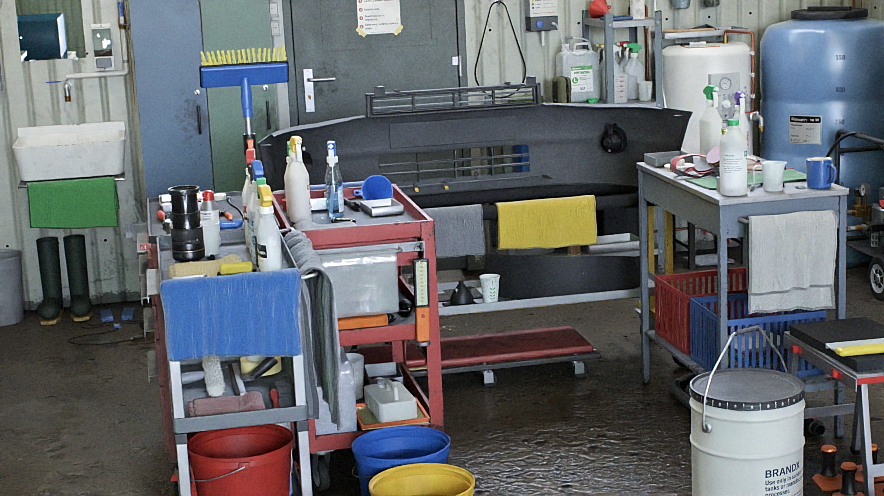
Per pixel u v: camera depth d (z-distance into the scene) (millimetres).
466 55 7395
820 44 7089
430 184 5870
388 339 4582
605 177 5940
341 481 4792
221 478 3902
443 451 4282
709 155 5097
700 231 7844
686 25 7593
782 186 4860
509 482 4717
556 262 5694
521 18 7426
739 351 4897
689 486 4618
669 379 5688
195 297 3638
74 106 7067
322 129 5724
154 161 6721
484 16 7375
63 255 7197
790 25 7260
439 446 4432
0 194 7080
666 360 5933
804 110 7185
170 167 6740
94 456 5130
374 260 4575
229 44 6683
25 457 5152
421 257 4600
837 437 4966
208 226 4247
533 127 5941
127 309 7045
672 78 7274
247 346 3692
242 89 4302
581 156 5961
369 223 4718
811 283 4755
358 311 4890
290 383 4152
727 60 7164
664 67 7328
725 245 4744
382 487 4116
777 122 7311
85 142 6716
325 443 4609
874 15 7634
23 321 7010
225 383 4180
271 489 3947
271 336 3695
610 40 7114
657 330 5529
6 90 6995
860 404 4251
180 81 6673
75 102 7065
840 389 4930
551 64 7492
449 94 7423
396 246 4518
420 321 4548
